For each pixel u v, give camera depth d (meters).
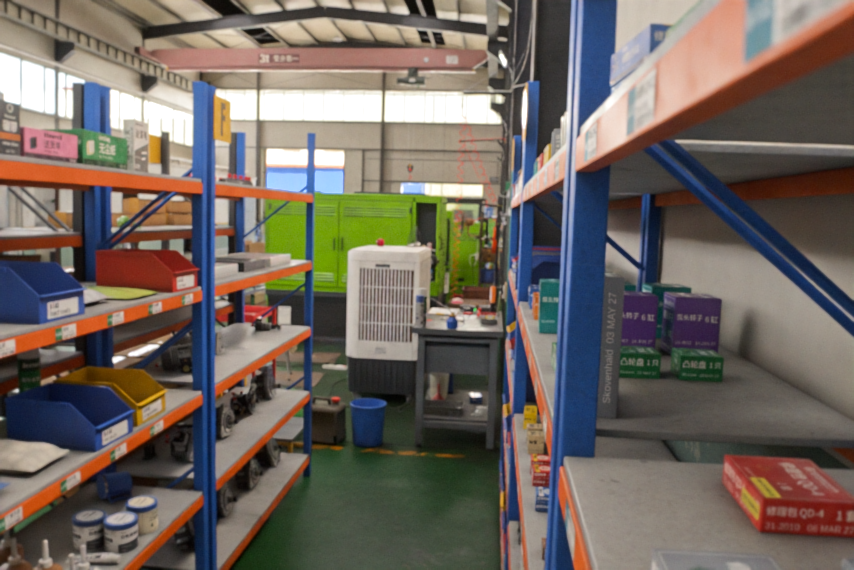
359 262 5.735
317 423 4.760
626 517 0.659
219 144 35.245
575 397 0.822
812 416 1.025
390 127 34.367
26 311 1.606
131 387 2.293
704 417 1.009
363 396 6.064
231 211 4.062
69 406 1.866
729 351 1.543
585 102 0.790
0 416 2.731
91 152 1.810
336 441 4.745
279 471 3.860
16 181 2.121
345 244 8.155
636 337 1.464
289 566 3.095
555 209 4.453
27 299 1.603
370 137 34.504
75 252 2.552
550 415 1.028
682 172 0.877
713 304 1.450
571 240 0.808
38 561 2.016
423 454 4.633
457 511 3.745
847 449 0.986
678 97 0.346
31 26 21.078
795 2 0.207
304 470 4.167
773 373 1.346
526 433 2.077
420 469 4.356
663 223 2.292
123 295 2.090
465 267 12.127
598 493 0.716
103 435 1.901
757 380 1.259
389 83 34.172
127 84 27.878
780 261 0.875
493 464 4.482
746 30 0.249
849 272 1.066
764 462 0.725
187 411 2.429
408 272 5.721
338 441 4.773
